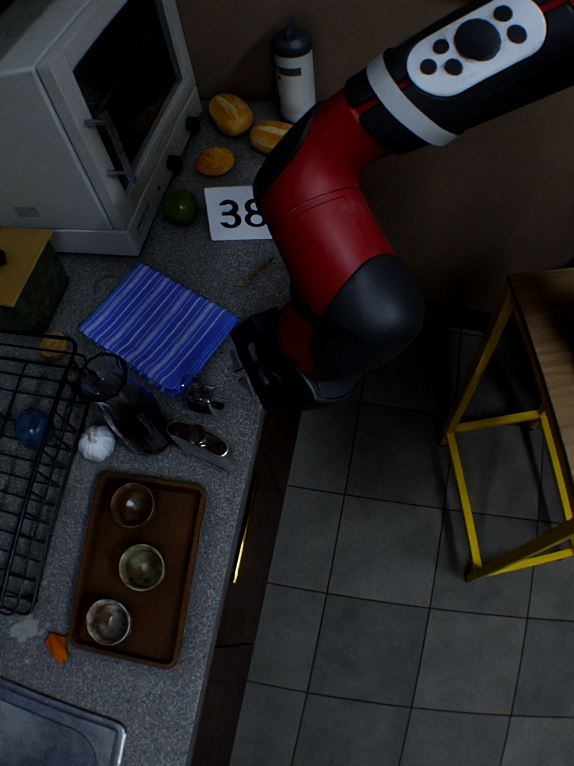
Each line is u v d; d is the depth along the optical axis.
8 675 0.744
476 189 1.302
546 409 0.879
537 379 0.901
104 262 1.025
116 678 0.738
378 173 1.331
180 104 1.037
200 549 0.807
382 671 1.505
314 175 0.429
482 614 1.542
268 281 0.973
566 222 1.317
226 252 1.006
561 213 1.294
